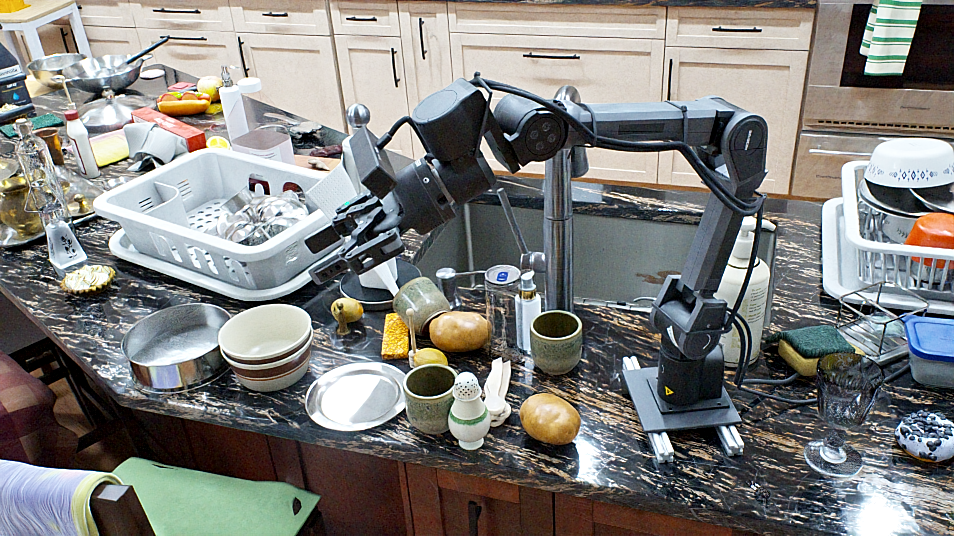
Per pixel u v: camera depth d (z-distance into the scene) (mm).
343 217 963
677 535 1173
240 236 1562
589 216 1873
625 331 1437
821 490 1111
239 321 1390
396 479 1671
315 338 1474
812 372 1276
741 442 1166
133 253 1716
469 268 2039
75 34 4240
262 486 1575
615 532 1220
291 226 1572
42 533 1086
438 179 918
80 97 2678
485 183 918
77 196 1932
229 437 1923
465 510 1301
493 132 900
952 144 3227
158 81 2775
